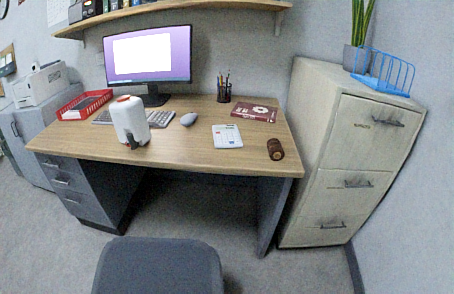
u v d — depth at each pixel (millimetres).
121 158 641
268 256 1082
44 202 1222
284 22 898
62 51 1002
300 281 929
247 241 1173
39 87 816
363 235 918
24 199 1185
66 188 860
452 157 379
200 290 514
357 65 737
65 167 756
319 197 792
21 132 912
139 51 894
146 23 936
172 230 1215
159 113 885
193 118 831
